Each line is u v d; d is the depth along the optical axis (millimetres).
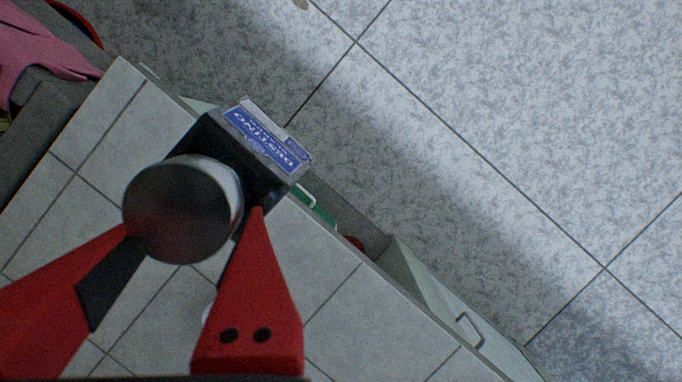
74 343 105
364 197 1324
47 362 95
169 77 1277
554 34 1235
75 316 106
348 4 1233
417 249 1348
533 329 1384
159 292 539
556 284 1358
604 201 1312
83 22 1117
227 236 133
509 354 1057
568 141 1284
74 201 522
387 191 1320
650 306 1364
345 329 542
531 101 1267
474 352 576
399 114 1281
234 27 1250
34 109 525
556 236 1333
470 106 1273
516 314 1377
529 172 1302
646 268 1344
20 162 536
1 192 543
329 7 1235
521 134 1284
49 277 108
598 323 1377
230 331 88
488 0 1224
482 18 1232
